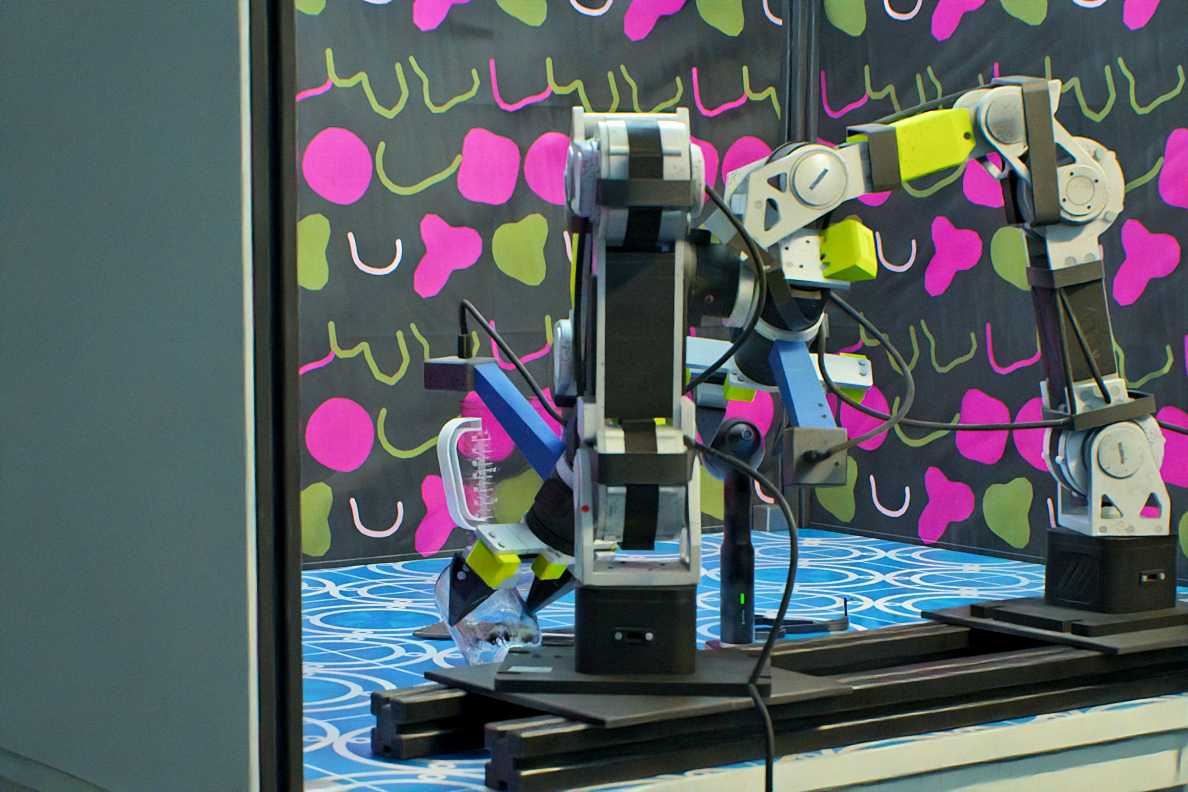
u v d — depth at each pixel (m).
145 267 1.550
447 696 1.756
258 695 1.502
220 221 1.475
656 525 1.753
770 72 2.873
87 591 1.649
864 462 2.873
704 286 1.948
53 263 1.646
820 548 2.790
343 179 2.573
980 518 2.741
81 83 1.594
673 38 2.789
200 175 1.488
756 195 1.929
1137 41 2.518
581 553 1.765
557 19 2.698
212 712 1.534
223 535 1.504
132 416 1.580
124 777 1.631
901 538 2.838
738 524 2.114
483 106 2.659
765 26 2.860
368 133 2.583
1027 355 2.668
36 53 1.638
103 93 1.572
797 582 2.547
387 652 2.150
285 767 1.521
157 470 1.561
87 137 1.594
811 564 2.671
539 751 1.640
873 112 2.813
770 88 2.876
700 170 1.723
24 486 1.708
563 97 2.715
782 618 1.687
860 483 2.882
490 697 1.777
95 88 1.580
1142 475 2.008
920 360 2.790
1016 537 2.703
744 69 2.851
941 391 2.770
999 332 2.696
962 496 2.759
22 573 1.722
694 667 1.758
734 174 1.998
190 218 1.502
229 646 1.510
